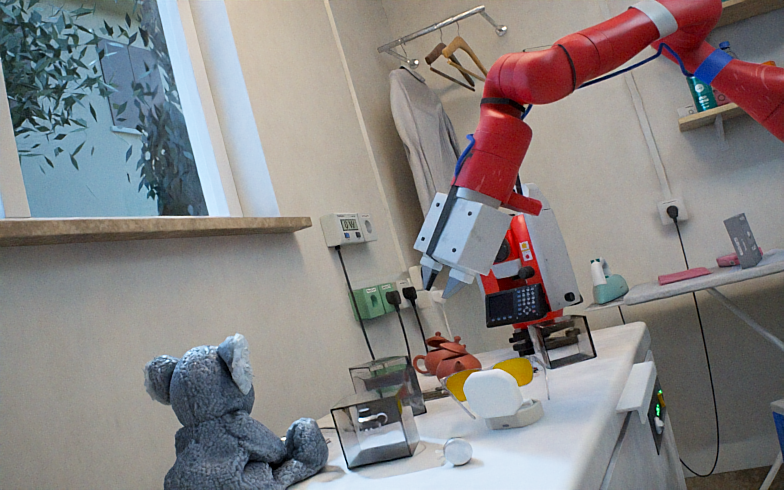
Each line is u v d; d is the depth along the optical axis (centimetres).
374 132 211.5
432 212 84.2
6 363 82.4
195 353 71.7
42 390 86.1
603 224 225.2
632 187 220.1
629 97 218.0
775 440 205.3
